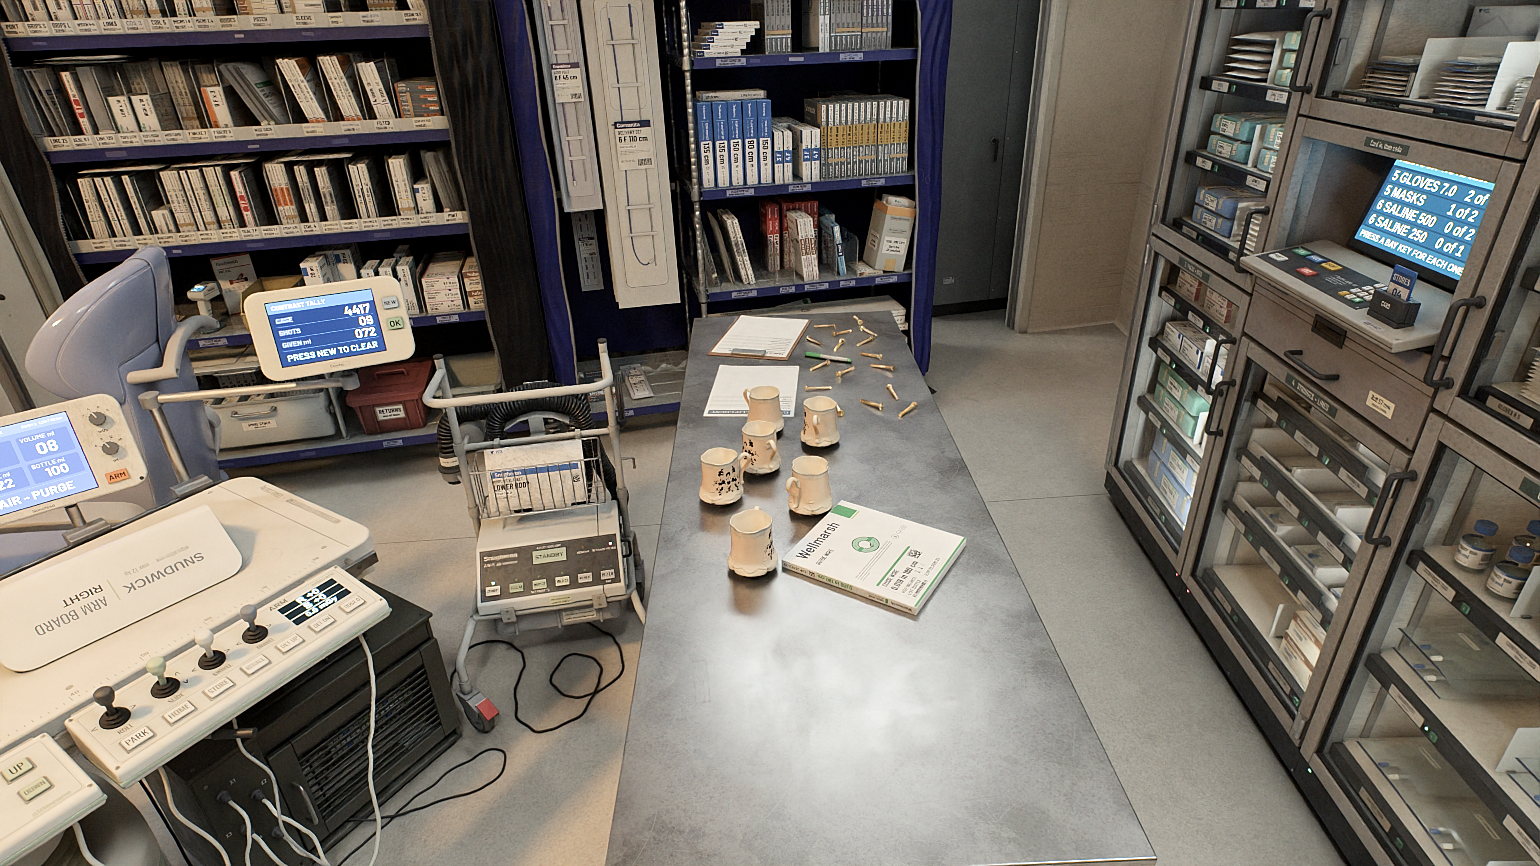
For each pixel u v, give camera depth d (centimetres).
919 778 99.1
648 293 337.6
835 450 173.0
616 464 234.5
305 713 173.5
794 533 146.1
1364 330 154.8
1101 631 246.3
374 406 329.1
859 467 166.3
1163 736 210.7
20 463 158.8
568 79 294.9
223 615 142.6
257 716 167.3
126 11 254.5
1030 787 97.5
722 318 249.2
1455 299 142.4
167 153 270.1
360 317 174.1
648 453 353.9
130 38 254.4
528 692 230.7
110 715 120.3
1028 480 325.1
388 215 313.4
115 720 120.3
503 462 221.5
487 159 289.1
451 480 237.8
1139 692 224.3
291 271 353.4
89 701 126.4
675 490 160.4
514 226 302.3
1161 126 419.0
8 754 114.9
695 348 227.6
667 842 92.4
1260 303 202.2
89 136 263.5
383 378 342.7
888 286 408.7
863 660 117.2
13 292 348.4
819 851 90.9
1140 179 445.0
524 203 315.3
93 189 273.0
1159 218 257.9
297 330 169.8
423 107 285.0
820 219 357.4
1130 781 198.9
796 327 239.0
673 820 94.9
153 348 210.4
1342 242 197.7
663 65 352.2
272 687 132.0
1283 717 195.2
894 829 93.1
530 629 225.1
